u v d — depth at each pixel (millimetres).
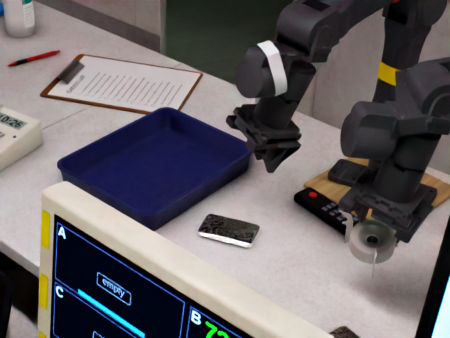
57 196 1120
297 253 1362
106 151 1567
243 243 1366
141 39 4014
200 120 1724
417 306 1264
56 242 1141
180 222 1422
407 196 1066
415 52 1348
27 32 2037
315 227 1425
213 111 1759
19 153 1562
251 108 1242
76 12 4267
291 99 1190
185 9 4933
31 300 1599
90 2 4159
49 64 1919
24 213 1426
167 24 4732
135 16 3977
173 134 1666
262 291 1279
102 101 1769
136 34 4024
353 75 3367
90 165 1544
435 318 970
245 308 947
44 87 1822
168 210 1394
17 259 1350
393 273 1328
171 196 1481
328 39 1152
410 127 993
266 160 1263
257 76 1123
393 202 1068
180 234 1393
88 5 4180
